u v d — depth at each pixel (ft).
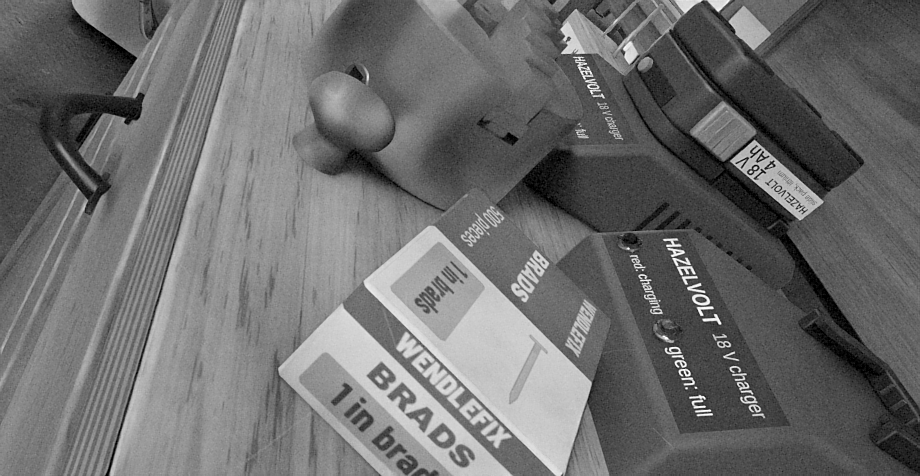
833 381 1.028
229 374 0.560
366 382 0.568
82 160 1.189
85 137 2.229
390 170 0.929
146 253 0.683
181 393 0.520
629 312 0.935
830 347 1.138
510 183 1.012
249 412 0.549
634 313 0.932
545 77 0.895
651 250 1.029
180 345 0.547
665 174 1.267
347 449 0.590
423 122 0.898
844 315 1.851
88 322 0.734
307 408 0.590
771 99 1.277
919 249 1.785
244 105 0.825
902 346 1.707
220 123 0.771
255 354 0.591
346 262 0.758
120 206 0.957
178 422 0.503
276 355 0.606
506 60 0.914
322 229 0.768
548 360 0.647
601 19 10.658
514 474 0.557
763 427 0.806
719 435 0.798
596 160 1.234
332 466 0.568
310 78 0.954
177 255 0.608
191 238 0.629
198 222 0.648
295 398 0.589
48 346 1.014
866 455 0.898
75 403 0.629
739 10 14.885
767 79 1.256
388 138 0.825
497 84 0.872
